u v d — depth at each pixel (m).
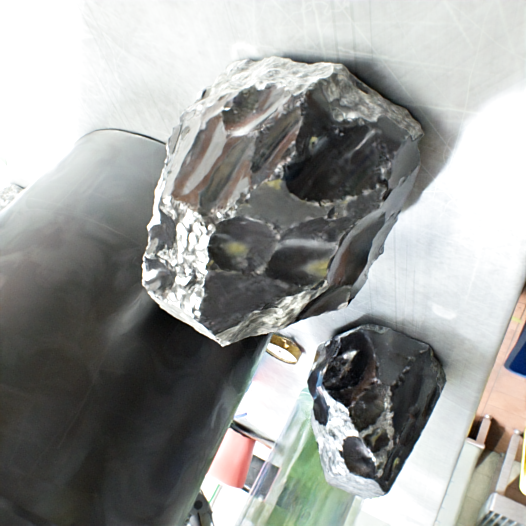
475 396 0.398
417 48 0.183
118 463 0.248
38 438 0.231
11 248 0.275
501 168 0.208
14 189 0.506
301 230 0.191
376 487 0.345
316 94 0.182
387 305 0.346
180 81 0.260
